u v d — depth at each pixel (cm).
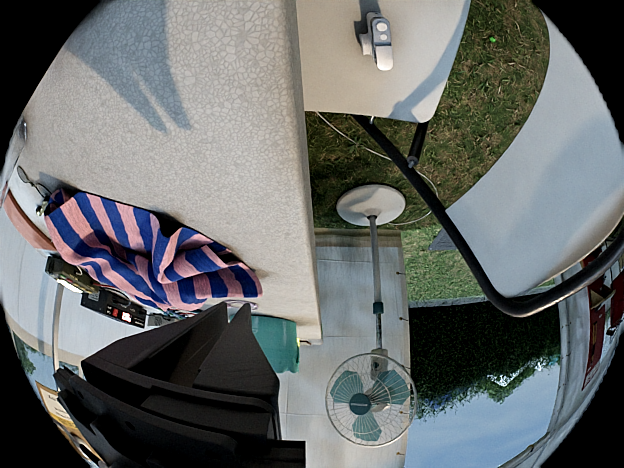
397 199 130.8
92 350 56.6
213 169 13.4
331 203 142.6
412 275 245.8
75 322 51.1
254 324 52.3
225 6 5.4
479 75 63.0
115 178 13.4
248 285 27.0
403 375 124.2
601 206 11.1
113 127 9.6
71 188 13.7
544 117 15.6
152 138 10.9
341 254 161.3
